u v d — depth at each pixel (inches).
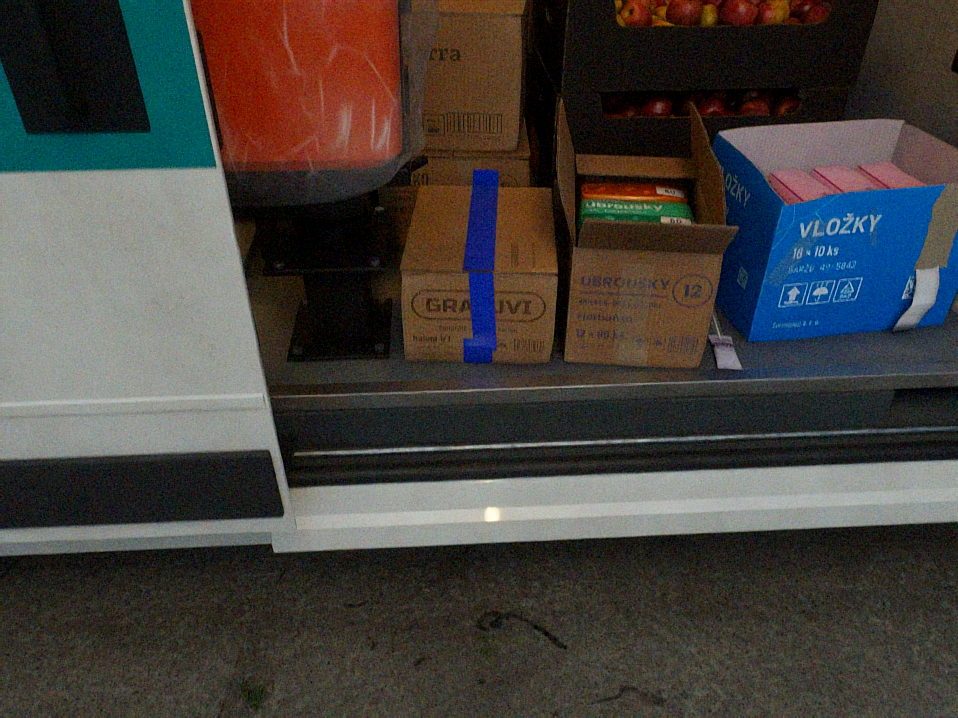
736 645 58.85
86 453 39.79
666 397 50.53
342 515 49.35
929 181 55.10
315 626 60.15
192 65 28.80
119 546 50.75
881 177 55.27
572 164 54.63
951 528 68.20
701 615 60.99
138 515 42.28
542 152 70.17
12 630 59.84
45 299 34.33
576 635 59.53
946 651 58.46
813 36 58.72
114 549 51.00
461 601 62.02
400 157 44.94
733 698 55.41
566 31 57.30
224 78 38.67
